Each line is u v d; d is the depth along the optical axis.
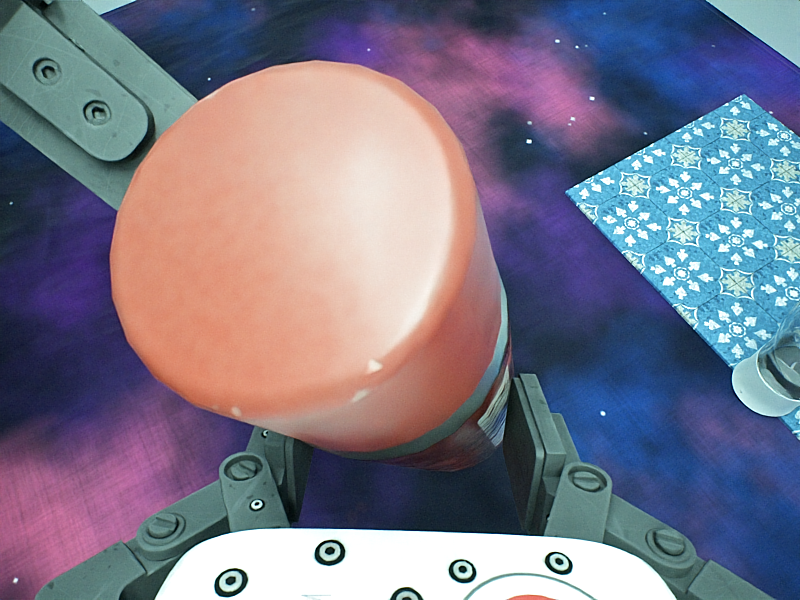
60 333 0.478
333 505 0.403
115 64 0.128
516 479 0.170
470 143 0.548
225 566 0.107
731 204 0.496
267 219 0.085
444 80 0.588
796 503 0.388
